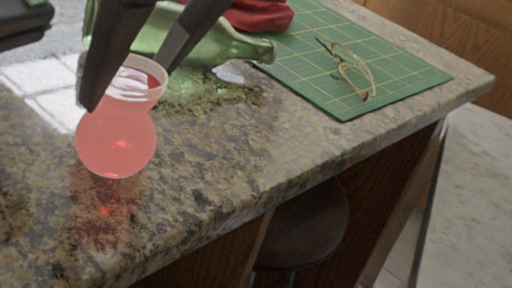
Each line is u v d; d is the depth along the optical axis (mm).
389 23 1052
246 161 578
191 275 783
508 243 769
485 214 812
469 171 900
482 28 1703
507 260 738
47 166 493
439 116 839
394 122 735
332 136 664
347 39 920
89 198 475
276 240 881
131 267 437
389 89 806
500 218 814
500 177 911
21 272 399
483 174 904
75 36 694
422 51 978
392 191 1102
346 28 960
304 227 915
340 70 764
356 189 1150
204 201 511
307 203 963
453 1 1742
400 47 955
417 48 983
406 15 1832
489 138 1016
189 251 492
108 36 394
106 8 383
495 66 1706
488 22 1696
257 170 571
